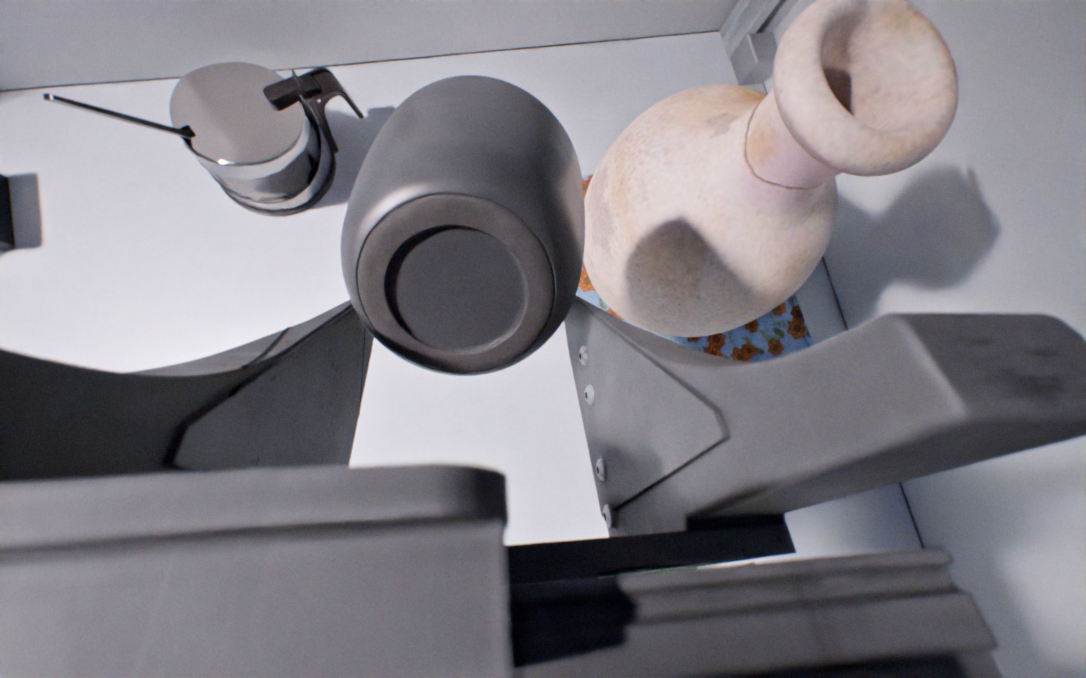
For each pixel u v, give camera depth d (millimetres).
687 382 73
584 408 132
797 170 219
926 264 400
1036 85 310
